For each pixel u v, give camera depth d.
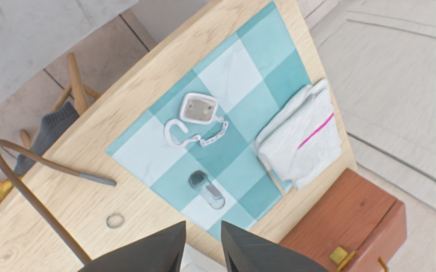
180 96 0.302
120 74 0.989
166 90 0.292
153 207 0.340
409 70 0.869
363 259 0.419
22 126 0.875
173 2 0.549
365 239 0.429
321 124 0.397
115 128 0.280
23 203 0.257
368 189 0.474
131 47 0.971
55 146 0.267
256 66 0.334
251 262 0.084
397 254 0.581
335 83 1.012
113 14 0.226
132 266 0.078
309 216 0.506
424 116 0.743
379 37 1.041
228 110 0.339
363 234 0.433
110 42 0.928
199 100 0.304
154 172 0.322
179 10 0.560
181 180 0.344
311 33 1.307
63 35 0.212
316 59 0.379
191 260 0.327
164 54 0.276
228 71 0.319
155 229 0.354
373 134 0.795
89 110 0.275
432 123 0.716
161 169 0.325
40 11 0.195
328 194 0.512
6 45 0.191
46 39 0.206
